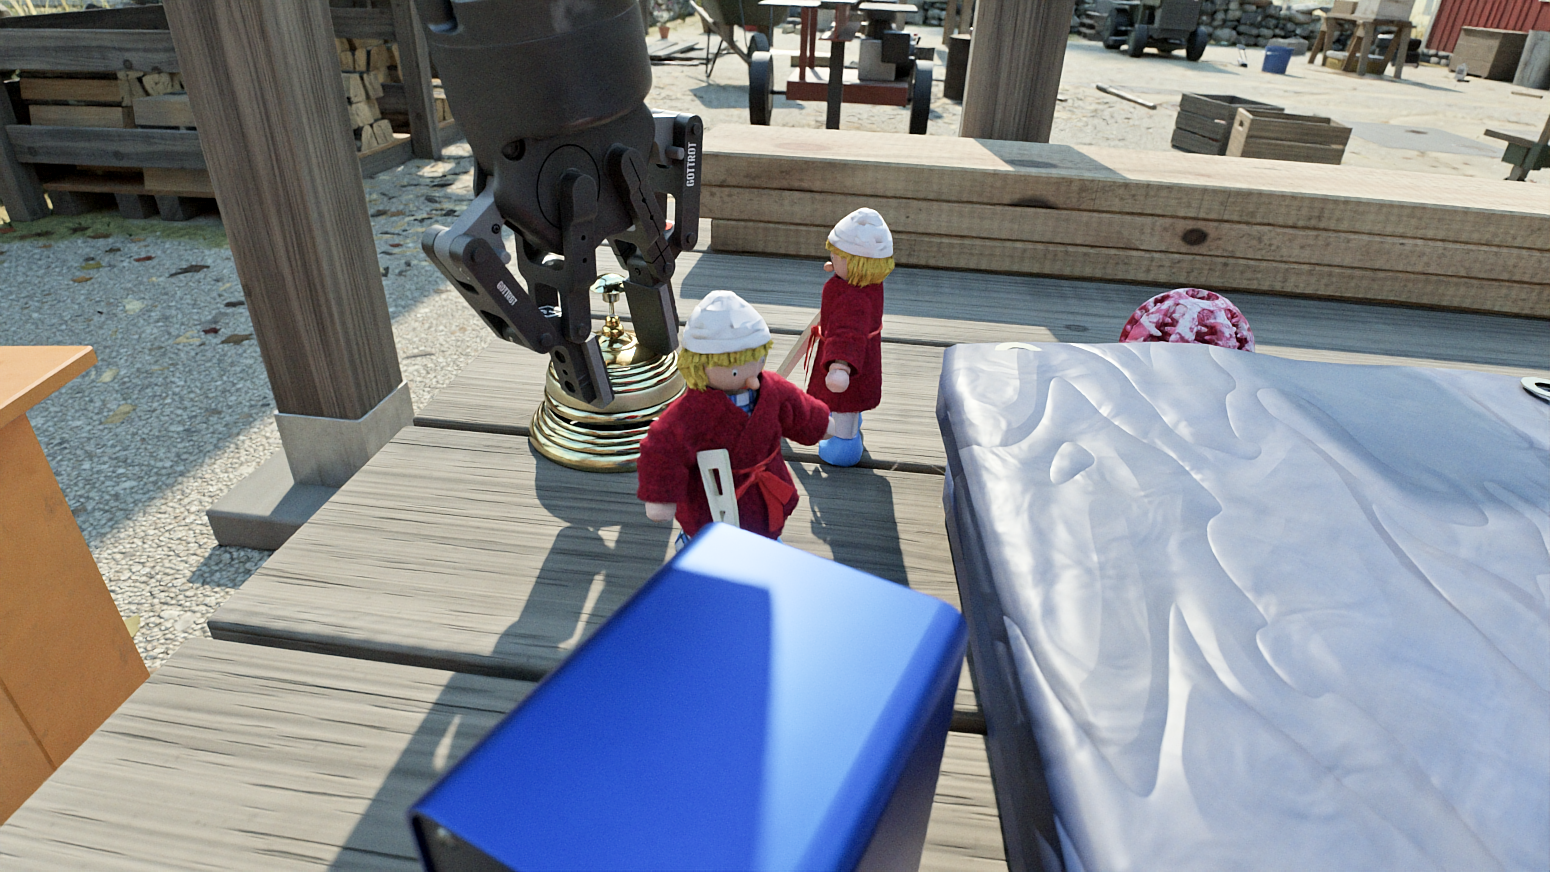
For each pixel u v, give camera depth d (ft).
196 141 8.488
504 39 0.845
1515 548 0.776
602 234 1.094
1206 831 0.515
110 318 6.768
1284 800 0.532
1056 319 1.910
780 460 1.011
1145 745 0.577
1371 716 0.589
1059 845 0.556
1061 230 2.111
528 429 1.393
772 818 0.409
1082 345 1.181
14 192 8.911
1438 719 0.586
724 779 0.428
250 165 3.525
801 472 1.301
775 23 19.832
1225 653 0.658
